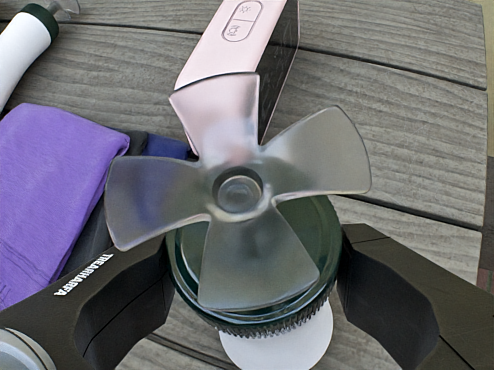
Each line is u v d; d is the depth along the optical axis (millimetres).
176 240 126
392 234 285
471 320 78
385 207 298
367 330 116
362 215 295
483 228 858
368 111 340
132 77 398
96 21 460
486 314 79
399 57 367
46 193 312
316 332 187
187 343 266
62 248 283
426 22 389
